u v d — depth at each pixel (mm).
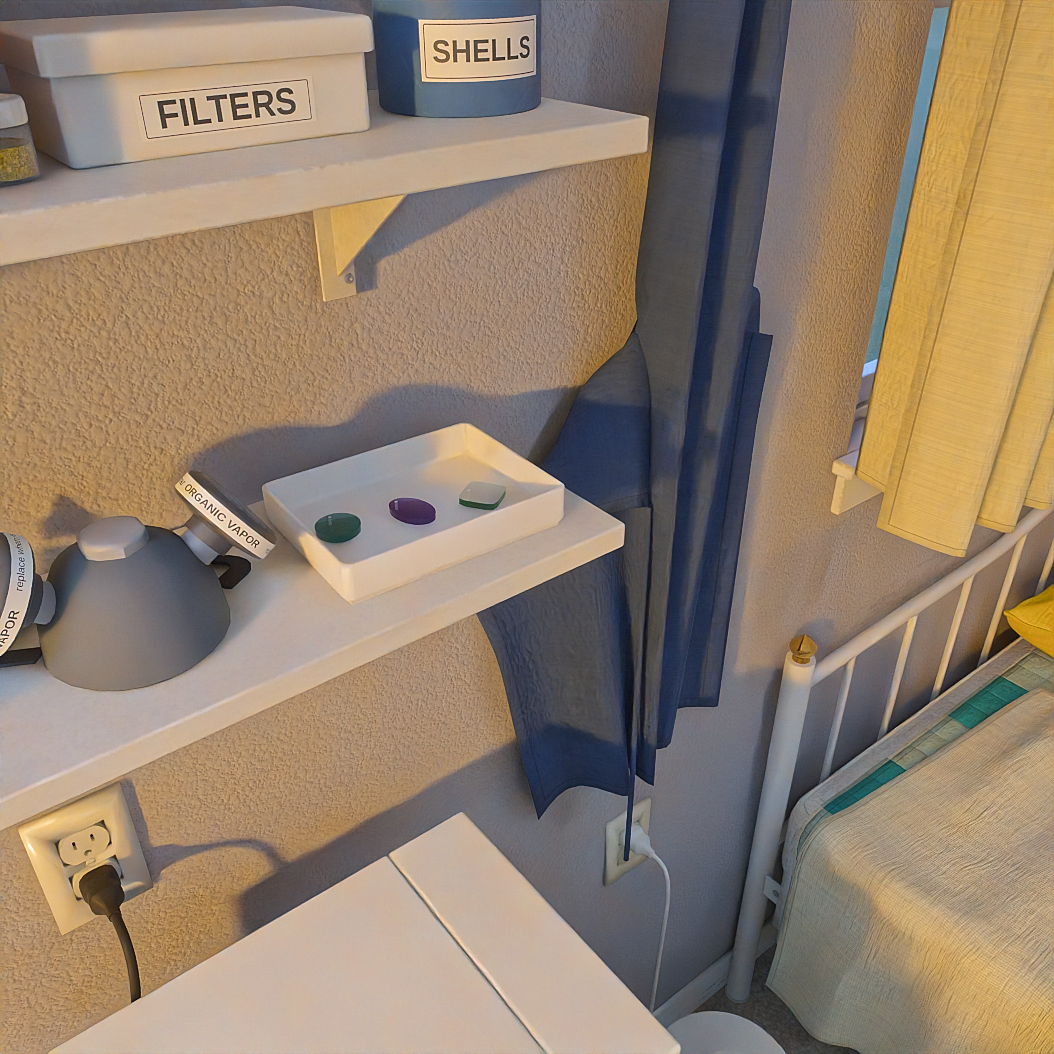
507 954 705
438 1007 671
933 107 904
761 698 1293
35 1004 747
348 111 462
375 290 666
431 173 440
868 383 1222
